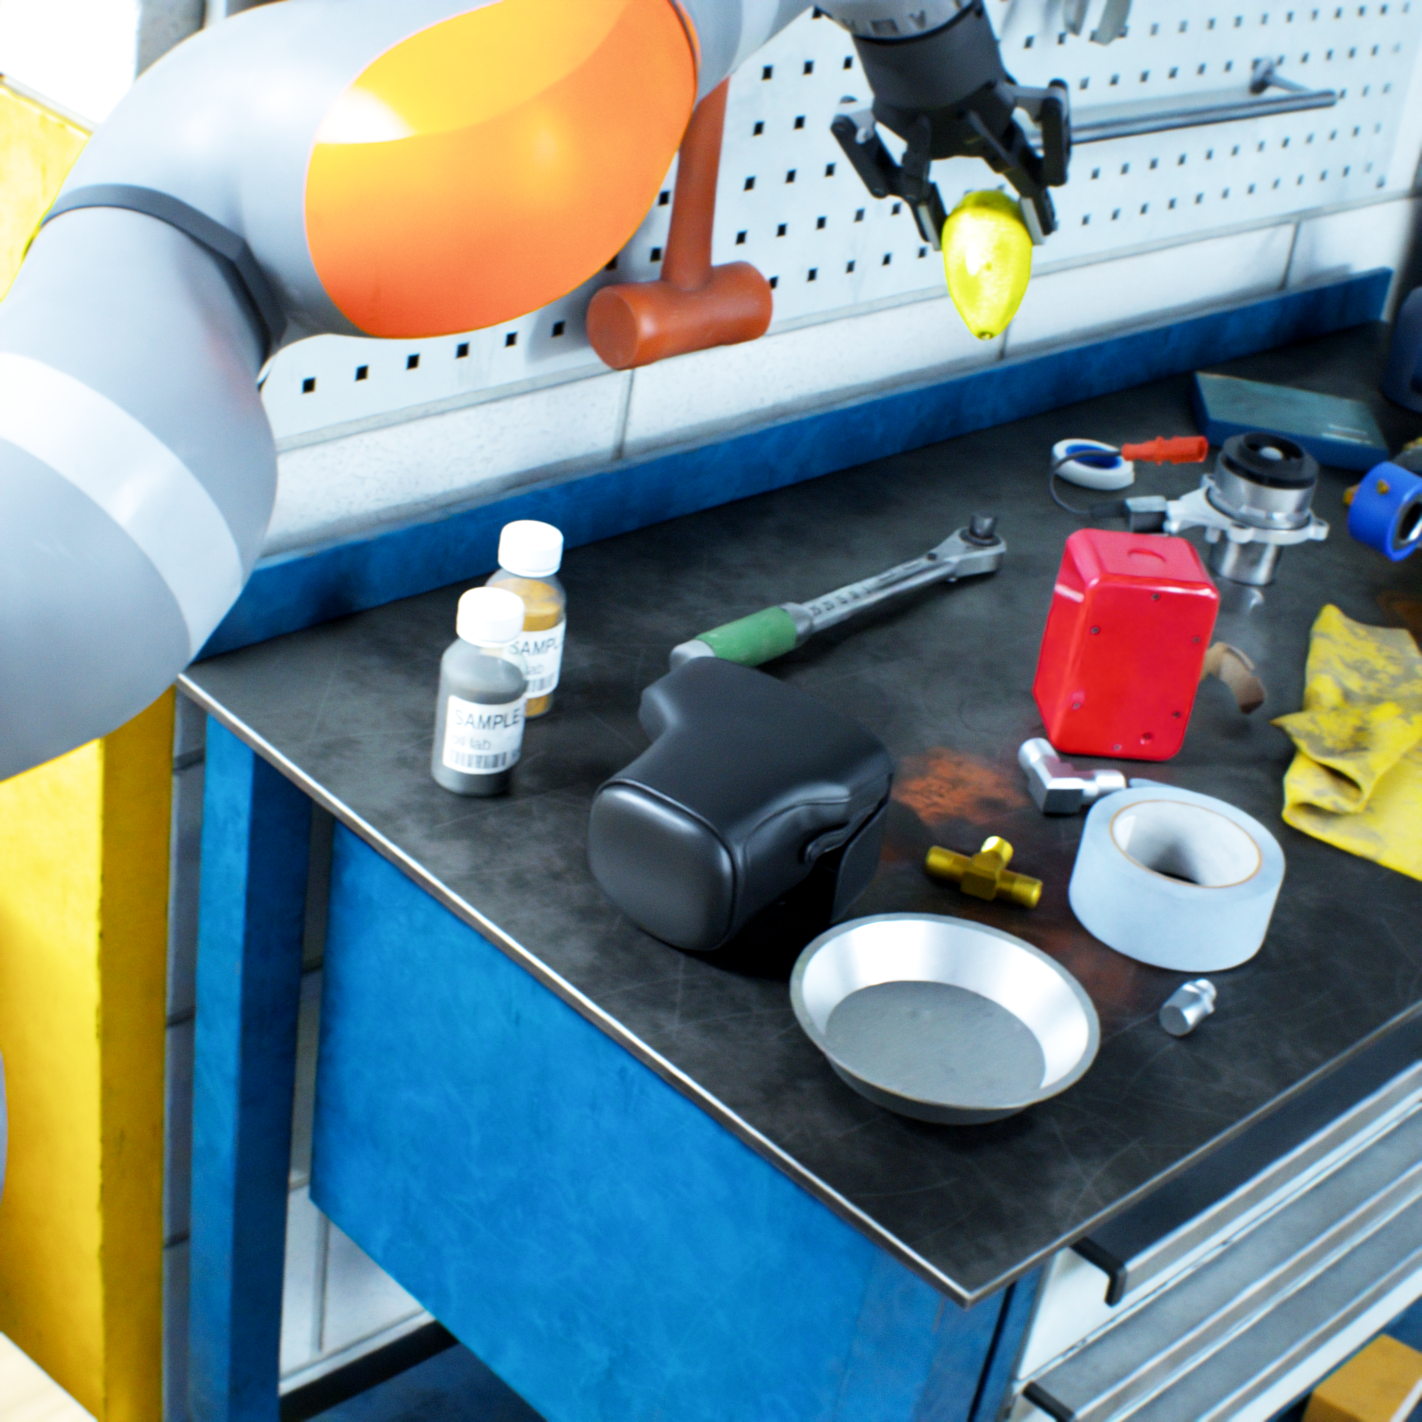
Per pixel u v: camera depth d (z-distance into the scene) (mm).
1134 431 1950
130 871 1546
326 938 1551
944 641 1606
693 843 1229
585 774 1411
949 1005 1250
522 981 1410
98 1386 1761
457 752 1358
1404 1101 1458
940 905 1350
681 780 1252
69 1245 1724
